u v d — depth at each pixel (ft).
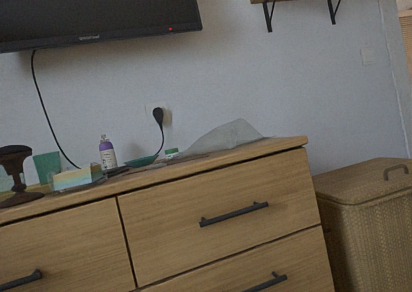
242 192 2.128
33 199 1.882
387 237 2.604
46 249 1.758
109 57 3.315
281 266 2.206
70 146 3.180
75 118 3.200
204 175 2.049
